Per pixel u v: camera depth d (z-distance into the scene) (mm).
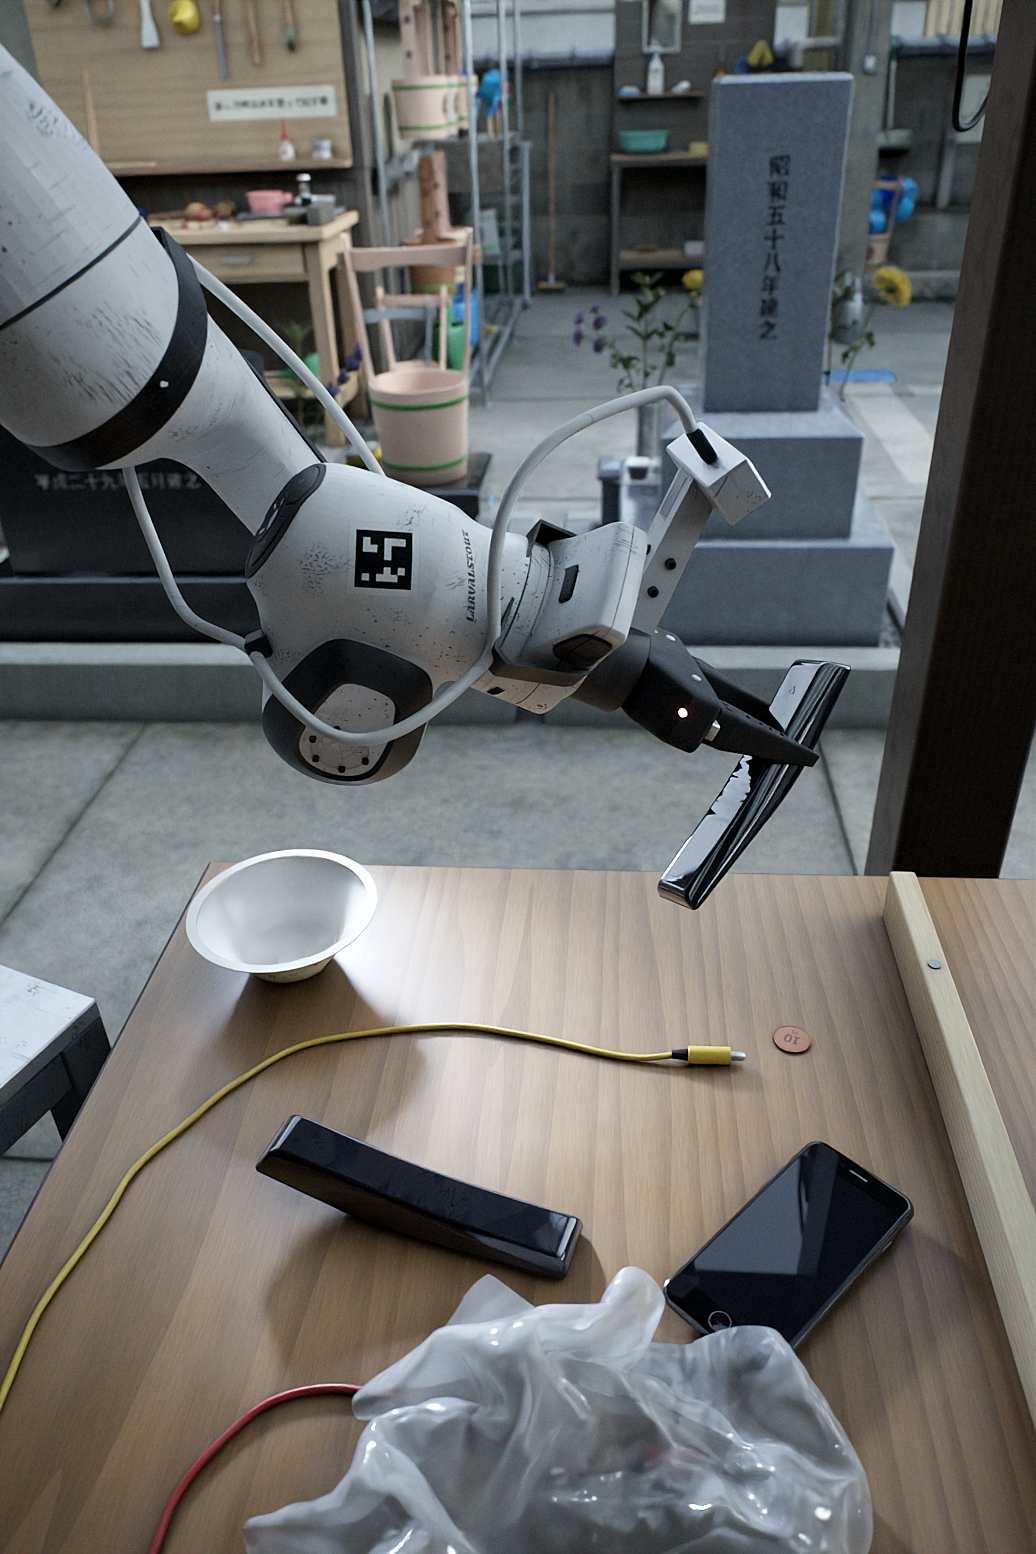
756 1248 575
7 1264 596
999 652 964
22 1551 477
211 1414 526
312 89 4289
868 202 6034
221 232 4067
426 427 2533
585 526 3166
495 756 2429
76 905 2033
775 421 2310
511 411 4897
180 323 503
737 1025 729
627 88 6918
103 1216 616
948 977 703
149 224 4392
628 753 2422
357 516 558
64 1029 787
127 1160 653
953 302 6788
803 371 2283
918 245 7355
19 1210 1481
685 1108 673
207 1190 633
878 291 6837
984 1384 525
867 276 6801
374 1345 552
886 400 4864
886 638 2557
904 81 6968
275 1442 514
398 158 4875
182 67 4283
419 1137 661
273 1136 664
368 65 4326
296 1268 590
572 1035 727
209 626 613
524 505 3827
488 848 2142
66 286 464
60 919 2000
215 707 2581
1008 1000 740
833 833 2148
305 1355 549
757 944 796
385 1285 580
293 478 584
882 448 4262
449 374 2655
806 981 762
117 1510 490
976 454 876
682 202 7434
